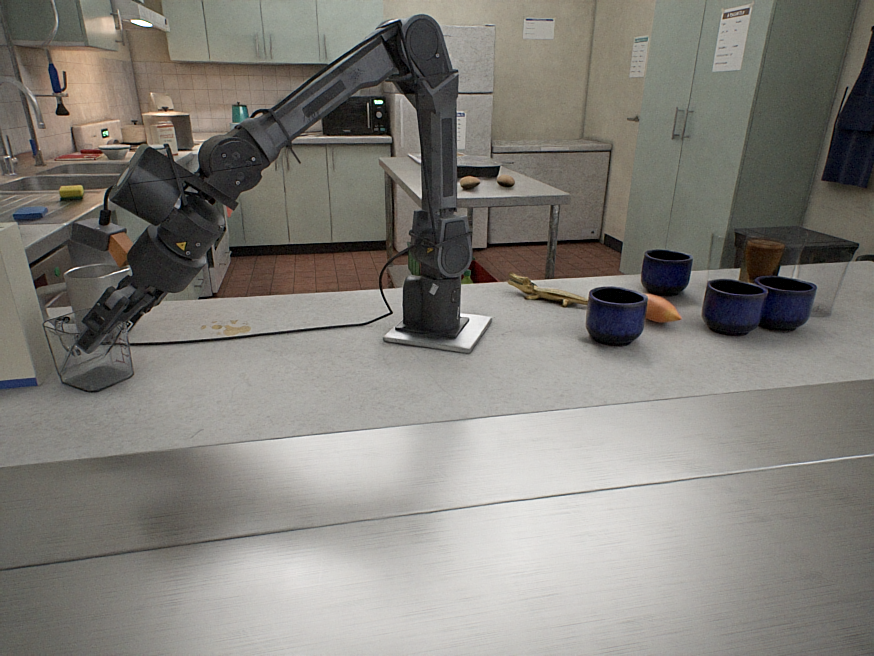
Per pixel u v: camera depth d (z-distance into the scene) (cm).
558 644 41.4
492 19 497.4
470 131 456.3
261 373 79.9
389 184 347.5
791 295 91.2
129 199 62.8
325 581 46.5
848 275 123.4
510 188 243.3
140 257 67.7
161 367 81.5
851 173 274.0
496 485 57.7
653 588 46.1
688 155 328.4
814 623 43.3
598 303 86.9
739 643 41.7
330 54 453.3
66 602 44.6
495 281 287.7
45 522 52.7
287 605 44.3
